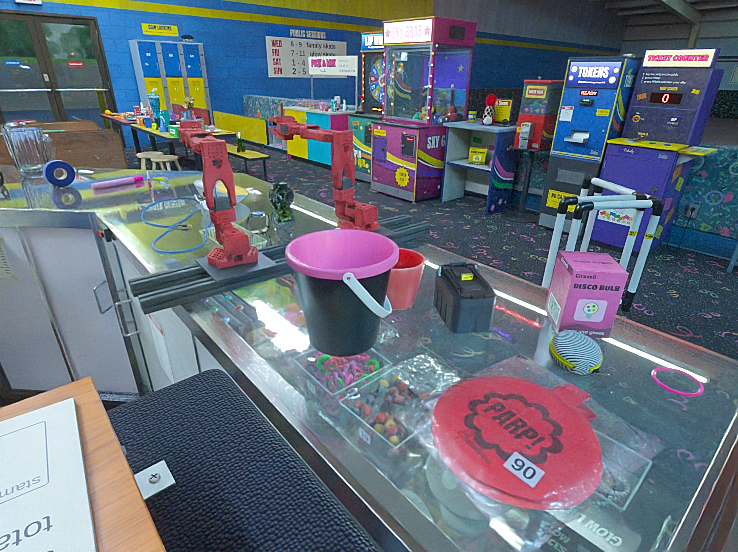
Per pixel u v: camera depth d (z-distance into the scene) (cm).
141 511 24.1
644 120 348.7
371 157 526.2
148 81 757.4
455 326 75.6
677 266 347.0
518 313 273.8
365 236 74.3
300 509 36.0
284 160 726.0
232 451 41.4
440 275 81.5
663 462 169.7
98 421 30.2
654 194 336.2
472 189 516.0
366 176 578.6
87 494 24.4
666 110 335.8
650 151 330.3
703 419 191.5
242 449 41.6
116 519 23.7
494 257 357.1
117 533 23.0
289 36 943.3
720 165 346.5
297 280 65.8
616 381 214.4
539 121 400.1
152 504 36.2
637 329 79.9
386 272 64.9
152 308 80.4
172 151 548.5
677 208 377.0
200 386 49.7
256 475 39.0
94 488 25.4
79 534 22.3
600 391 207.3
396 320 263.3
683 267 345.4
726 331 258.8
